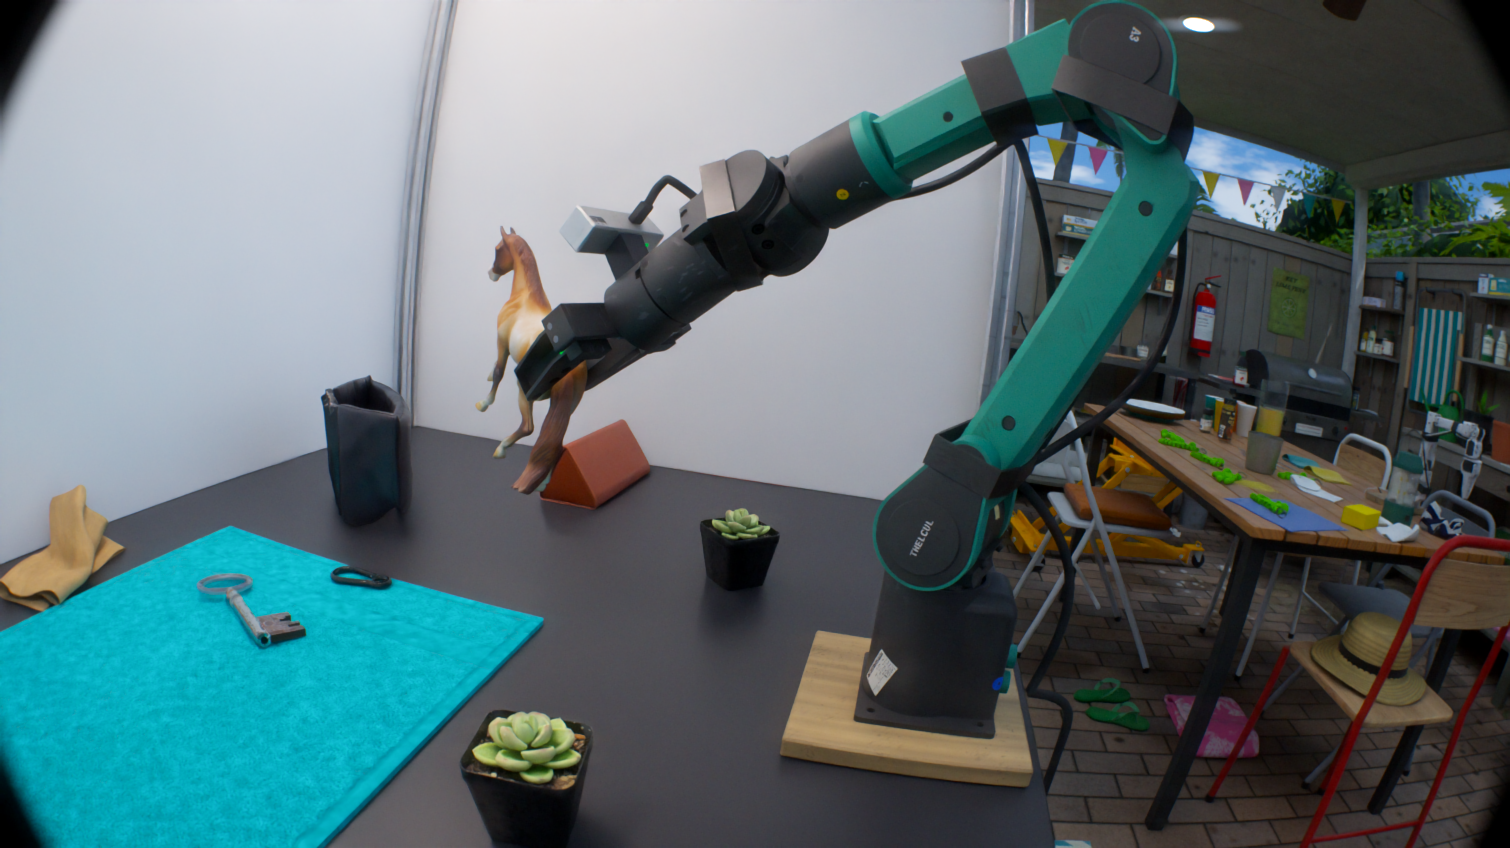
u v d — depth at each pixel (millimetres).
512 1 936
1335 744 1557
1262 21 2156
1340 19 1819
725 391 984
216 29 555
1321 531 1125
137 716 300
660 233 566
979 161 452
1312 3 1814
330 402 662
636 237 537
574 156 964
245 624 428
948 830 354
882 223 903
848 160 419
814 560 739
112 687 314
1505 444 1814
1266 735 1662
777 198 450
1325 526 1156
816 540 797
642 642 538
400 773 342
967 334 907
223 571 508
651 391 1004
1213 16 2301
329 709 375
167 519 586
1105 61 315
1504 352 2062
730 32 890
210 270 655
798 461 981
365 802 310
